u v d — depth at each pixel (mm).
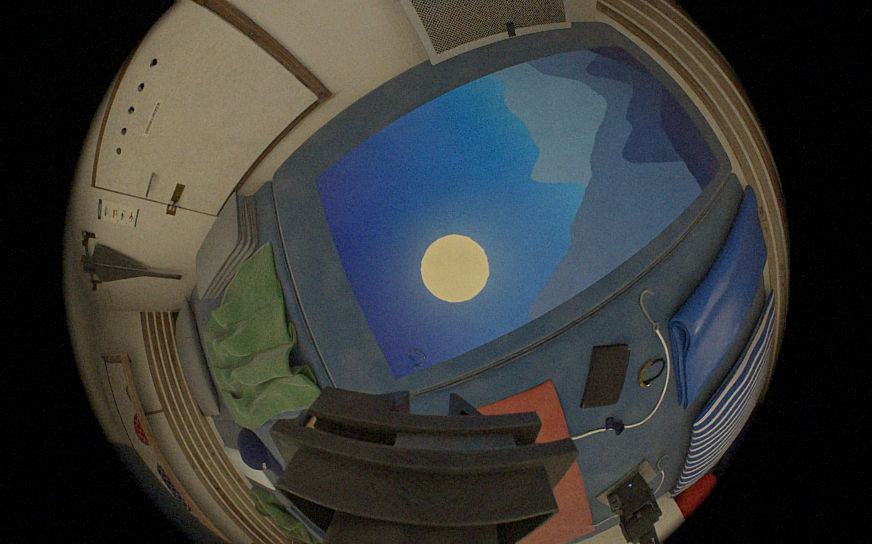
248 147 416
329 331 415
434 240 366
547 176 320
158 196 287
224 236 437
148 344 494
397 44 378
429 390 365
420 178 382
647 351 243
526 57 336
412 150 391
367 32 314
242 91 271
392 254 386
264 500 442
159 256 453
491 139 350
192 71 133
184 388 617
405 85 414
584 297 293
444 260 359
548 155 320
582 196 301
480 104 360
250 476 550
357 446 53
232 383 495
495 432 62
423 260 369
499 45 356
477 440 59
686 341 183
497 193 342
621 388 240
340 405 71
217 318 483
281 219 483
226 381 458
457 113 372
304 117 459
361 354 391
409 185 387
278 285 458
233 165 429
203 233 573
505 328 325
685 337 196
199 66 138
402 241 382
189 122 227
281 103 367
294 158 493
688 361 177
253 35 173
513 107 341
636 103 255
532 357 311
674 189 234
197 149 302
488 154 350
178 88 136
